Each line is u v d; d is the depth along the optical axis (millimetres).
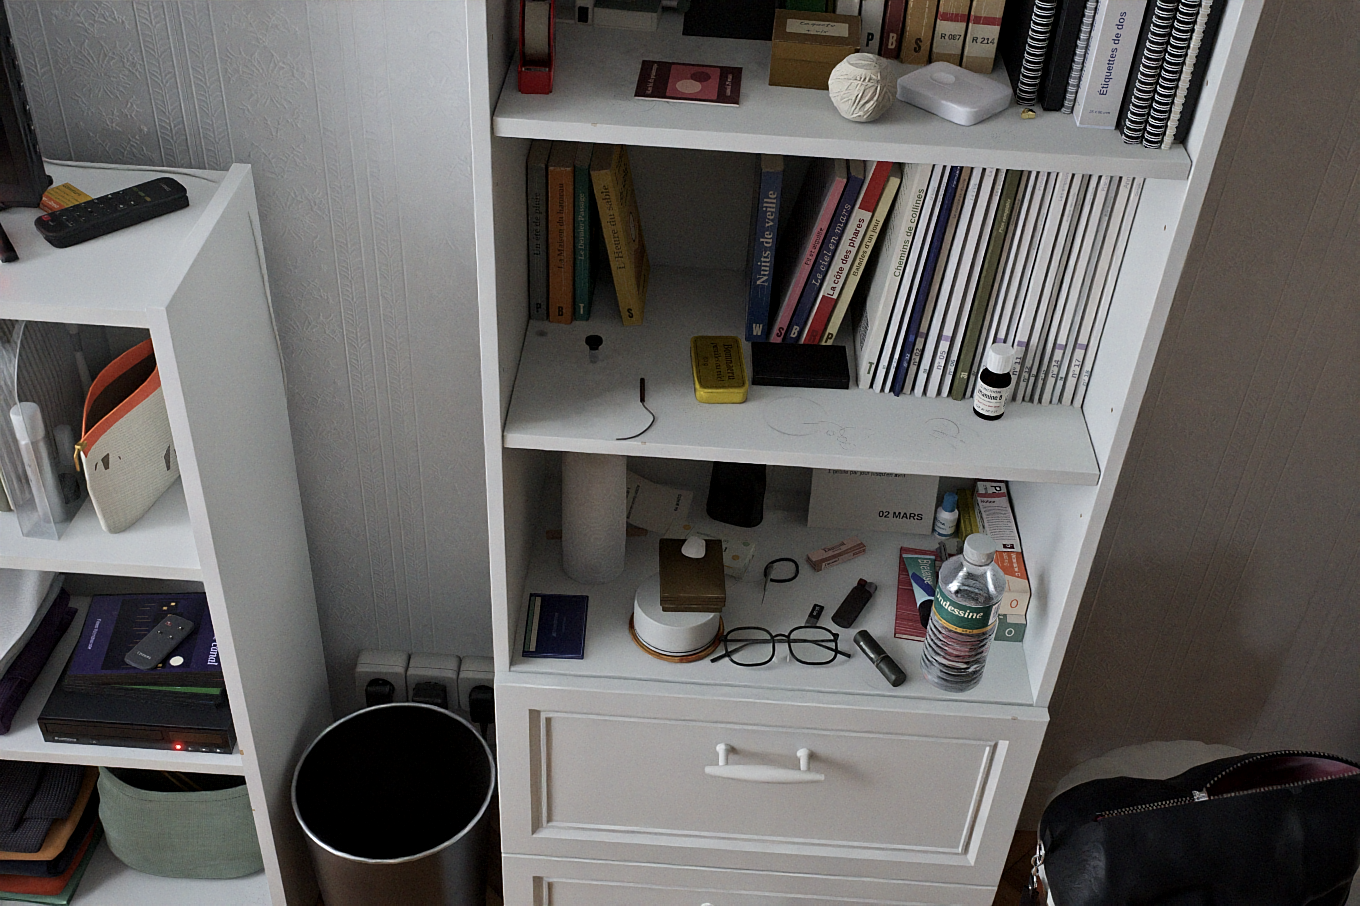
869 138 1153
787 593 1649
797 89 1218
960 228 1307
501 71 1191
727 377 1402
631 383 1419
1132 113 1152
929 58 1274
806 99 1204
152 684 1719
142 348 1568
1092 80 1161
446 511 1872
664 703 1532
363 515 1883
